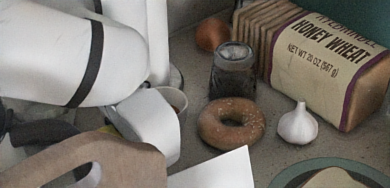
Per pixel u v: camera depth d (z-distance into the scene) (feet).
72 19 1.423
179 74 3.033
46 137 1.782
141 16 1.916
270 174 2.514
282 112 2.841
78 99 1.489
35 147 2.664
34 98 1.432
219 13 3.584
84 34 1.433
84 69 1.446
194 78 3.069
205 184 2.214
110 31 1.511
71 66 1.415
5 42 1.313
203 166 2.191
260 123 2.626
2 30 1.303
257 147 2.649
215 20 3.217
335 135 2.704
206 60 3.198
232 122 2.788
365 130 2.728
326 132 2.722
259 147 2.648
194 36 3.392
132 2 1.836
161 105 2.115
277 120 2.795
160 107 2.108
